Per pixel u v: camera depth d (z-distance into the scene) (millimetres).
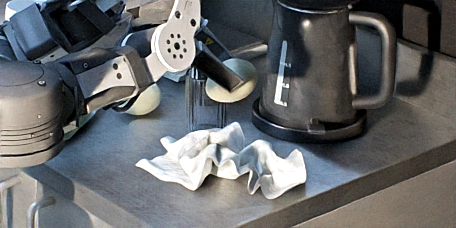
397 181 1931
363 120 2003
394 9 2128
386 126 2035
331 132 1959
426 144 1976
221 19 2431
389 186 1922
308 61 1930
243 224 1726
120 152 1917
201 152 1811
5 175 2080
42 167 1884
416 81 2098
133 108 2016
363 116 2016
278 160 1811
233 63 1759
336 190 1838
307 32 1917
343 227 1879
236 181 1839
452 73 2036
